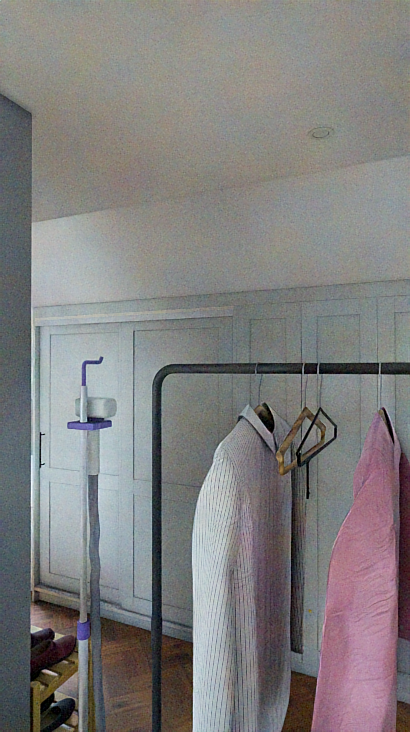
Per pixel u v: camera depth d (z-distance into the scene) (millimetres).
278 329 2405
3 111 1323
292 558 1246
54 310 3045
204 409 2595
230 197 2041
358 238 2037
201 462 2600
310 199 1947
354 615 725
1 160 1316
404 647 2138
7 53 1147
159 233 2314
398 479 1068
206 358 2593
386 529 720
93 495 1297
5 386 1324
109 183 1957
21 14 1020
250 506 890
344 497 2257
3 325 1319
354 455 2239
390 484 758
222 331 2544
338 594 726
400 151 1670
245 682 846
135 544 2782
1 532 1309
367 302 2212
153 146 1630
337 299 2281
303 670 2367
